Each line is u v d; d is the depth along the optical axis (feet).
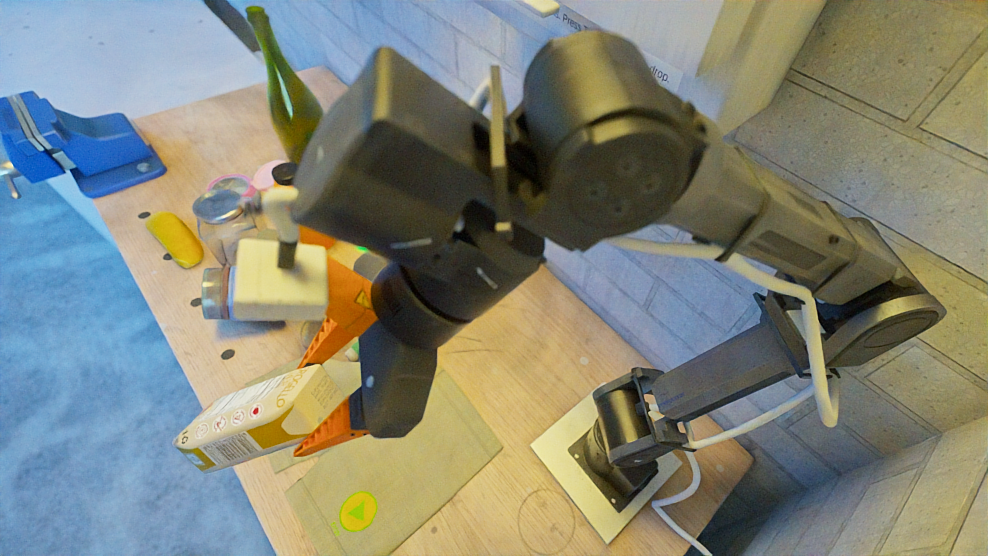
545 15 1.090
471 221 0.688
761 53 1.014
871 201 1.242
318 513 1.878
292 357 2.278
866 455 1.691
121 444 4.667
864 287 0.999
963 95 1.011
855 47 1.104
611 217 0.620
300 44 4.085
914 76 1.053
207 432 1.032
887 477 1.505
